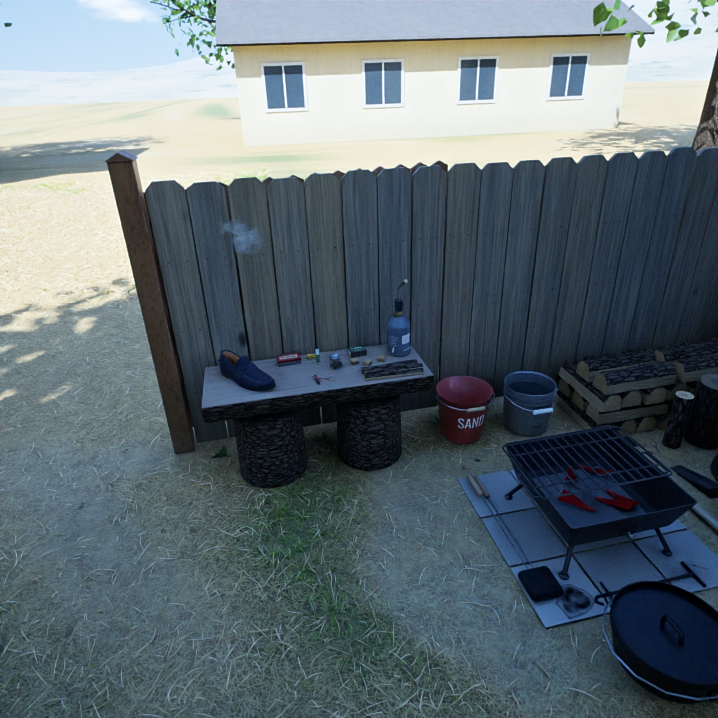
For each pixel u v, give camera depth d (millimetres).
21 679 1544
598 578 1779
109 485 2300
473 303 2498
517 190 2301
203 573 1865
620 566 1819
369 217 2210
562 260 2500
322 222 2176
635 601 1544
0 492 2282
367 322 2419
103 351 3512
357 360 2246
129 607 1750
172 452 2500
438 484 2236
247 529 2043
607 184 2382
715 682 1312
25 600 1789
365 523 2048
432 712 1423
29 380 3183
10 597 1803
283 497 2195
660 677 1346
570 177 2327
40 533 2059
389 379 2128
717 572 1784
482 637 1617
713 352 2578
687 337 2879
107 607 1752
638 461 1972
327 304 2338
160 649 1614
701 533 1950
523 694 1460
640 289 2671
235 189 2049
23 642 1649
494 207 2311
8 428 2722
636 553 1866
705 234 2613
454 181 2223
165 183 1986
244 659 1576
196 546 1977
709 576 1771
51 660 1592
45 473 2391
